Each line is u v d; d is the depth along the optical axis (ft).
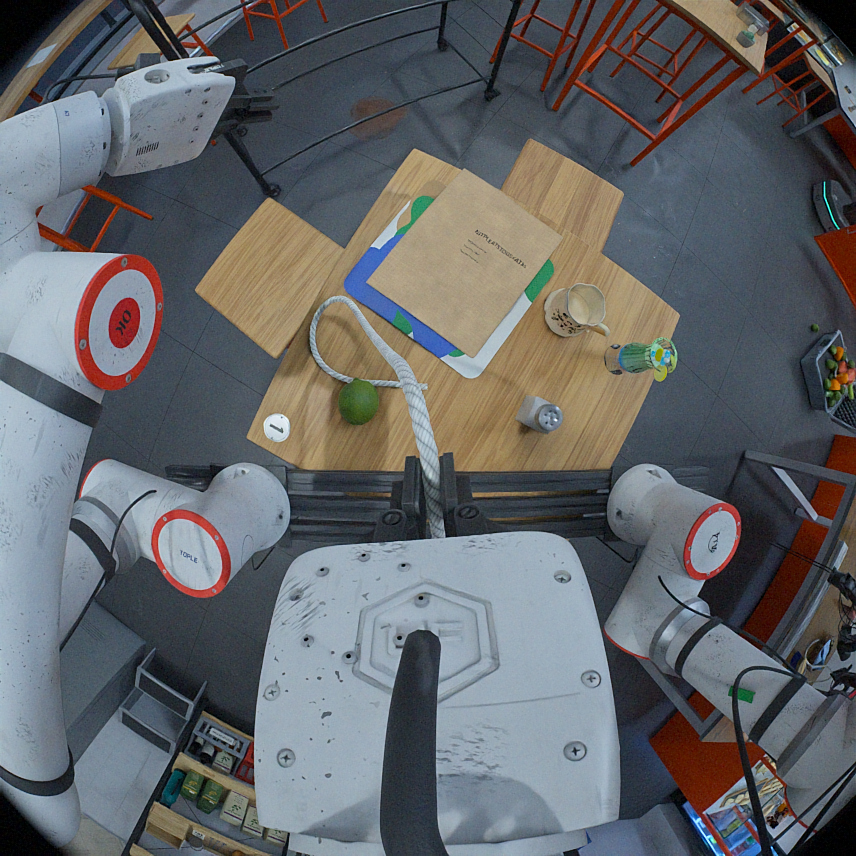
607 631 1.712
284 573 5.713
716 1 1.764
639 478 2.005
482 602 0.346
